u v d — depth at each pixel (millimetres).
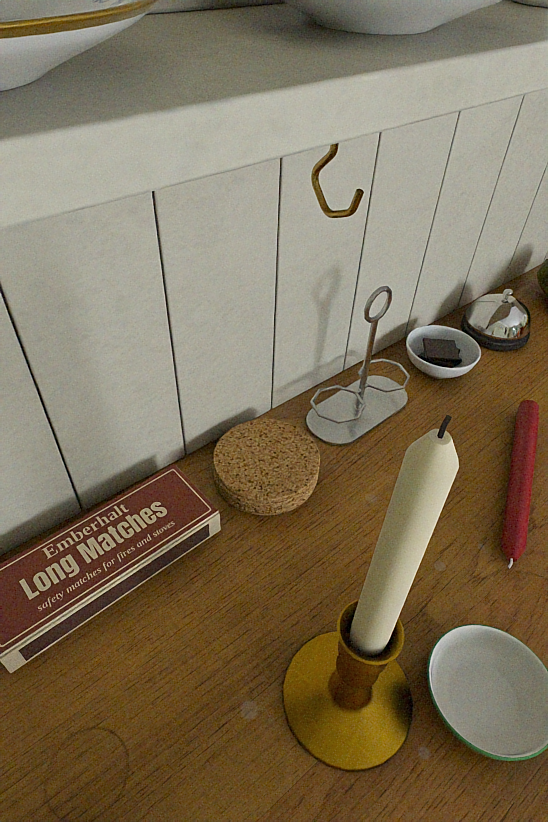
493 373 635
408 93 190
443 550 460
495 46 212
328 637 398
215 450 503
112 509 445
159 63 175
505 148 584
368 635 283
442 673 376
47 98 143
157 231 370
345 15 210
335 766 341
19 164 124
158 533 430
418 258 596
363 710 355
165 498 454
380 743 348
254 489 472
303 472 487
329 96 169
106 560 411
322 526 474
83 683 375
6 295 325
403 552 226
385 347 662
